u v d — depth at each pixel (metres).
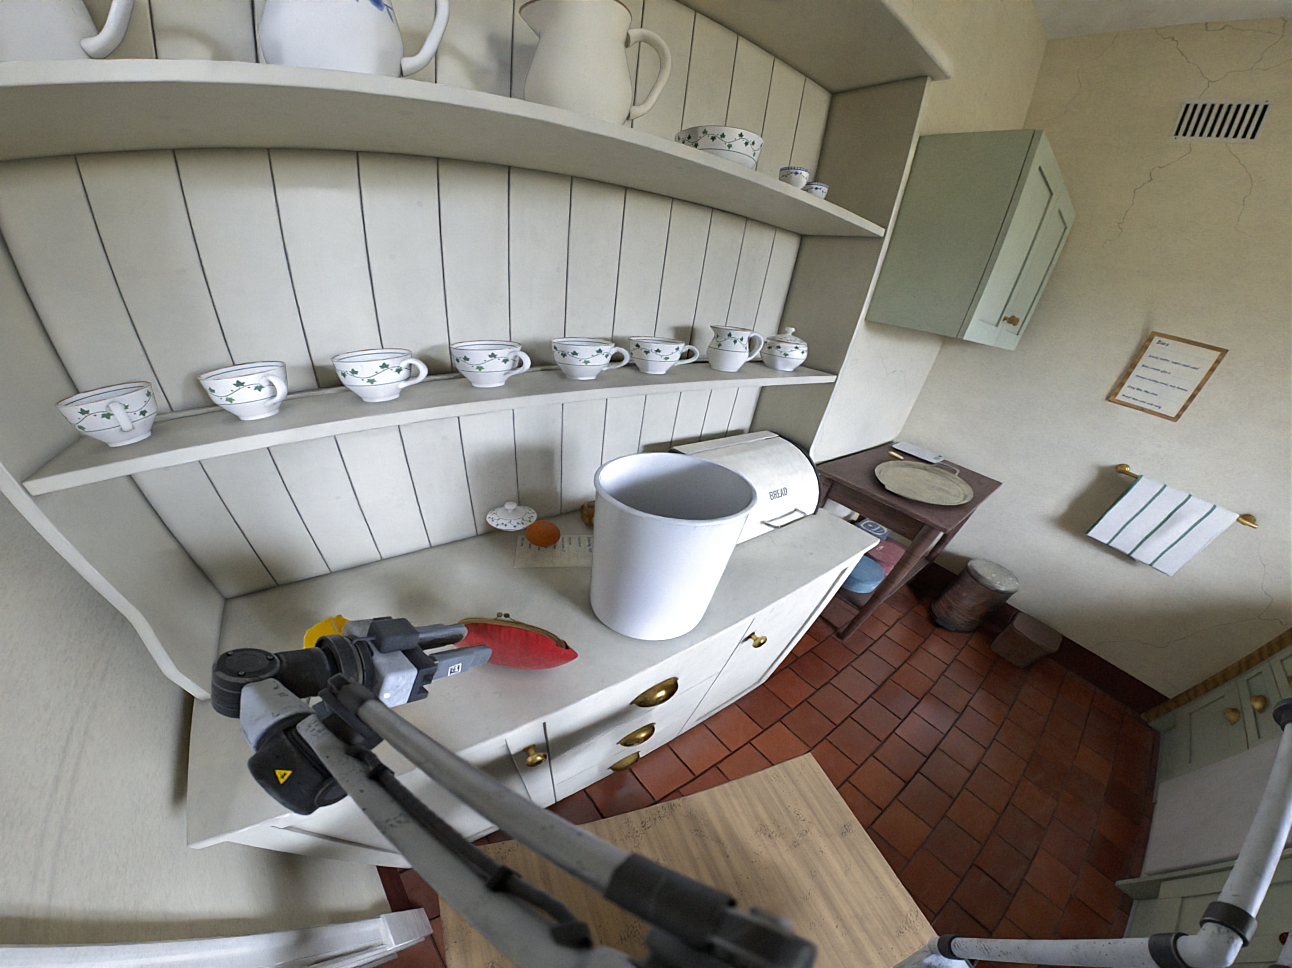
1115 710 1.163
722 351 0.662
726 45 0.407
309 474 0.535
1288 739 0.135
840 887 0.318
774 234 0.690
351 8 0.174
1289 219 0.494
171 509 0.447
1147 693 1.110
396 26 0.208
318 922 0.391
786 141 0.562
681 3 0.344
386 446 0.577
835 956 0.256
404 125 0.276
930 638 1.578
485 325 0.544
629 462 0.561
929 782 1.009
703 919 0.069
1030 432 1.347
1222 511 0.828
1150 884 0.556
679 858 0.355
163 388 0.371
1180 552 0.948
